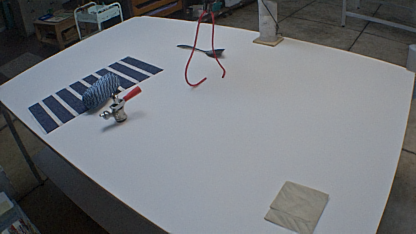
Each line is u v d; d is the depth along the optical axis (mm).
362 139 895
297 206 721
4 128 2573
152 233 1318
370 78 1194
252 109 1081
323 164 831
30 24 5078
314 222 675
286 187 772
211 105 1124
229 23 4184
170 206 766
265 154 891
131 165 902
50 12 4290
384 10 4579
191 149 939
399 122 940
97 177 869
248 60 1401
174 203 773
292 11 4508
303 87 1173
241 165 865
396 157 810
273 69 1311
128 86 1296
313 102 1084
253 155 893
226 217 724
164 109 1131
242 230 688
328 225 666
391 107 1014
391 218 1455
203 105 1129
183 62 1444
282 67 1321
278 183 795
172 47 1612
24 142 2352
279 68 1315
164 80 1315
